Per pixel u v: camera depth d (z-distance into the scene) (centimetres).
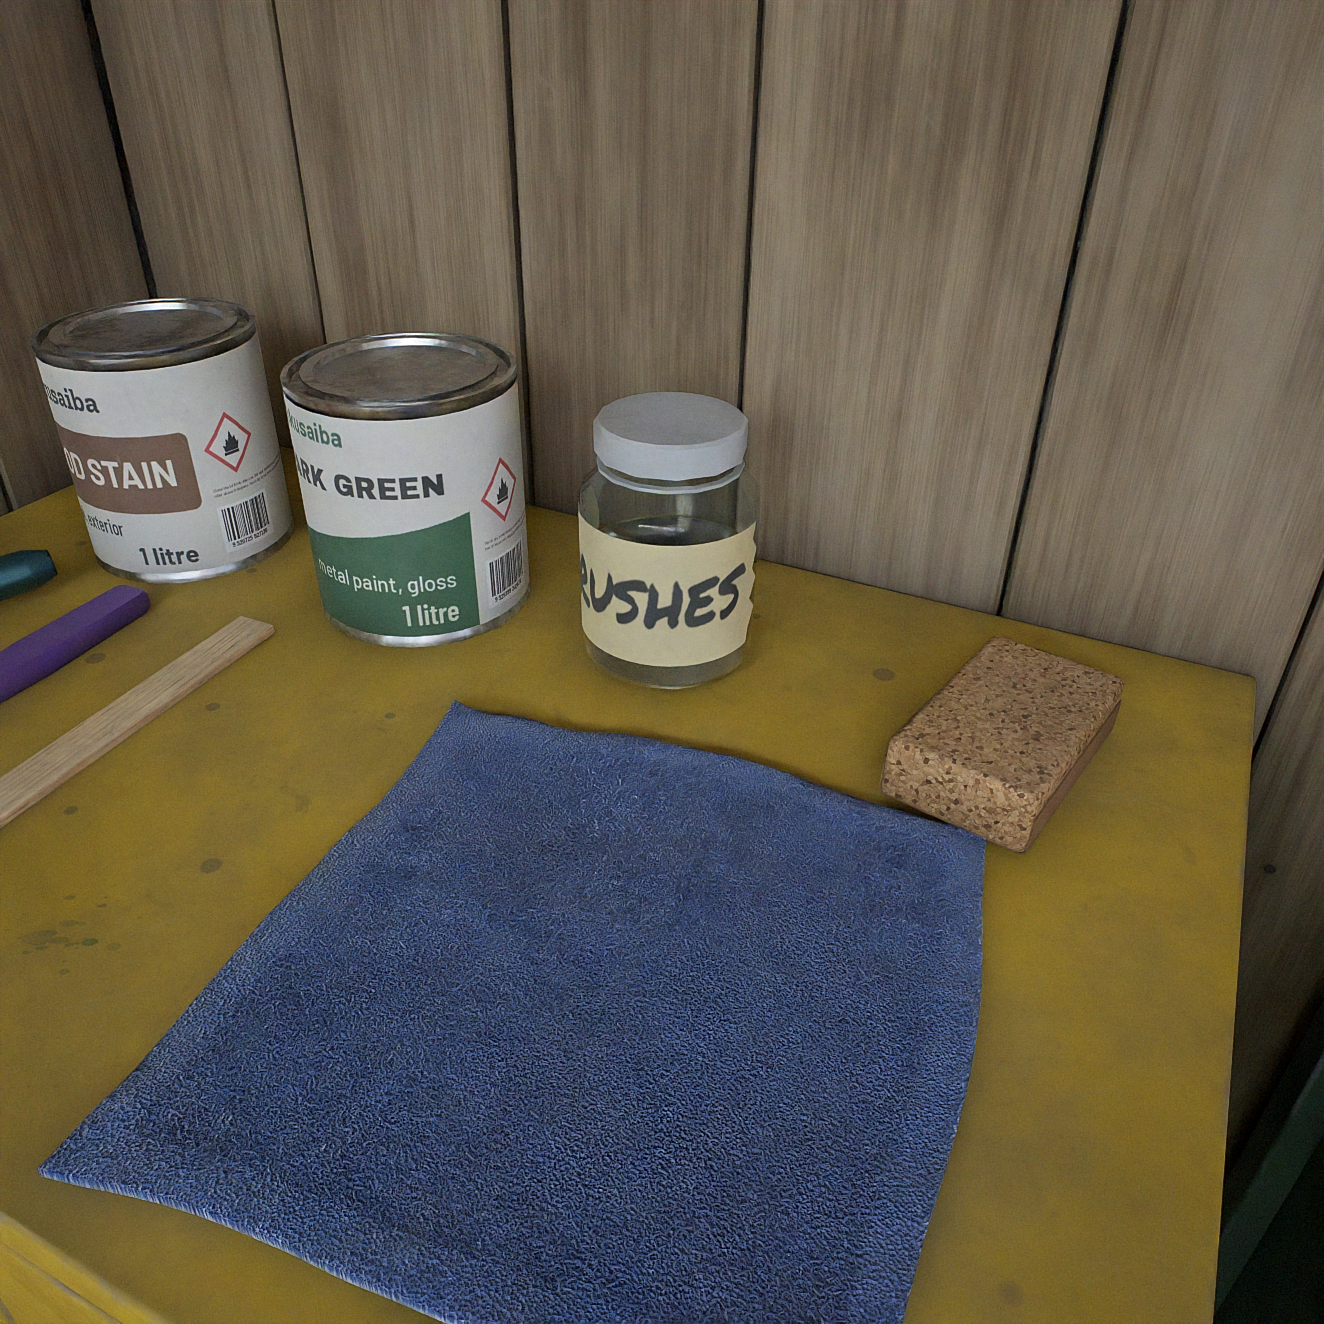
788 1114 32.7
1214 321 46.8
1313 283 44.5
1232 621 52.9
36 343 54.9
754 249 54.4
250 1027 35.0
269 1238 29.2
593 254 58.4
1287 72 41.4
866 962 37.6
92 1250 29.3
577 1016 35.6
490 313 63.1
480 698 51.0
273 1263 29.1
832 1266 28.9
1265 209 44.0
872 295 52.9
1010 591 57.3
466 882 40.5
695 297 57.0
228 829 43.3
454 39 55.8
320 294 68.1
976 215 49.0
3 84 61.9
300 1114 32.4
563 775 45.8
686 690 51.7
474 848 42.0
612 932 38.6
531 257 60.2
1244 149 43.3
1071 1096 33.7
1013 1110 33.3
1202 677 53.1
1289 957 60.6
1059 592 56.1
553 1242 29.4
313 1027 35.0
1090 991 37.1
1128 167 45.4
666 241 56.2
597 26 52.3
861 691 51.8
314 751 47.6
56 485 71.7
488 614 55.4
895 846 42.4
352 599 53.8
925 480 56.4
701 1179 30.9
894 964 37.4
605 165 55.6
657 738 48.6
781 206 52.7
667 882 40.7
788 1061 34.2
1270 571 50.9
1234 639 53.2
